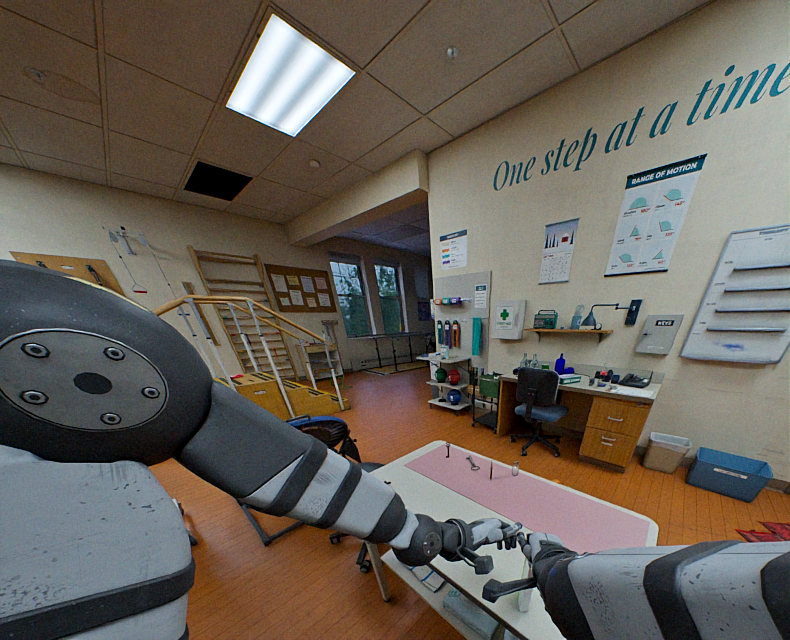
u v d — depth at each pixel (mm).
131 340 103
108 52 1644
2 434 86
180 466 2451
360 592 1314
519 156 2215
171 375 114
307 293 5309
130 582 116
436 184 2766
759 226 1600
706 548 117
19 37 1552
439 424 3357
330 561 1482
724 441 2124
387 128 2326
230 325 4513
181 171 2974
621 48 1643
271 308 4871
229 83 1862
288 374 5521
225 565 1464
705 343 1949
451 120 2238
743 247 1660
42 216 3035
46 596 98
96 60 1694
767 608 76
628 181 1870
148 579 121
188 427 126
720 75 1477
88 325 94
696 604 95
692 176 1681
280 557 1510
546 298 2537
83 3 1388
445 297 3259
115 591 112
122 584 114
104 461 107
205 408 134
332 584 1354
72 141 2459
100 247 3381
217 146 2549
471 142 2400
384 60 1711
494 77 1838
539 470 2338
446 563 623
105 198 3300
